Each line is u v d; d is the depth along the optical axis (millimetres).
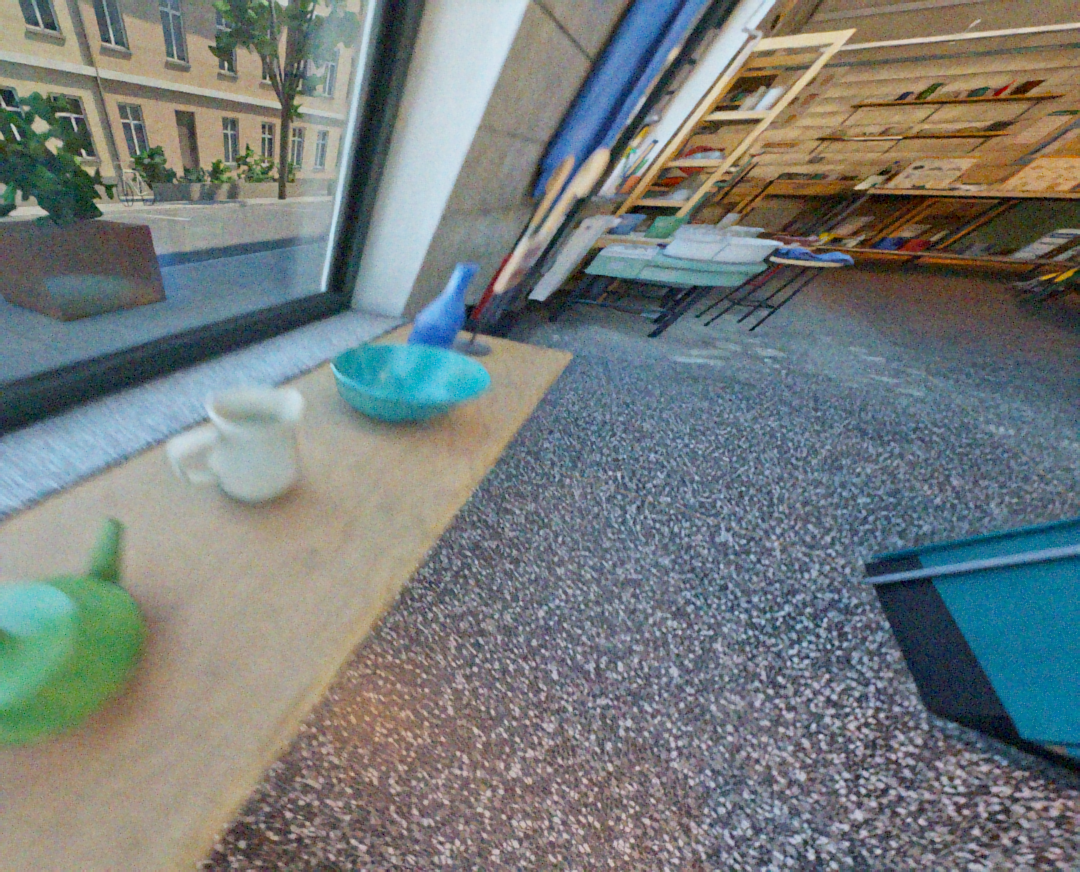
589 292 2184
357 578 335
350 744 587
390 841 502
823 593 815
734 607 785
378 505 409
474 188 765
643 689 656
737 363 1846
